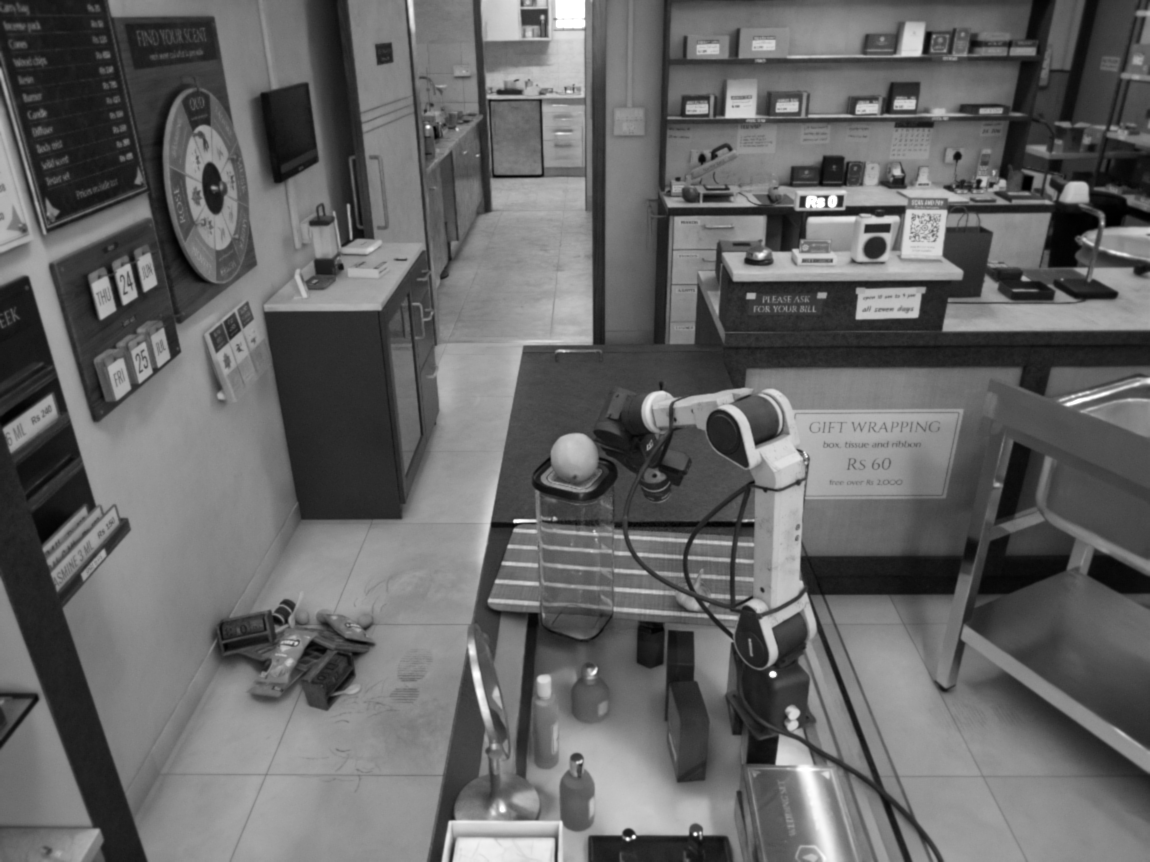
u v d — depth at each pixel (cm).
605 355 239.4
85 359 186.2
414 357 347.8
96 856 147.6
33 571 128.8
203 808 209.6
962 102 437.9
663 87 425.3
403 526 324.6
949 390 249.7
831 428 255.5
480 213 832.6
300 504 326.8
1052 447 194.6
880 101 423.5
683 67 432.8
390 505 326.4
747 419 101.7
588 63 773.8
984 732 228.4
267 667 242.2
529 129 986.0
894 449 258.2
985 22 421.7
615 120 443.2
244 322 270.5
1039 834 199.9
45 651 131.5
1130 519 187.2
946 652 236.5
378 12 376.2
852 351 243.0
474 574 296.2
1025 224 405.1
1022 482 260.3
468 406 423.3
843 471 261.7
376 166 379.3
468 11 762.0
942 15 420.7
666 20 407.5
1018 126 431.9
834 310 236.8
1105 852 195.3
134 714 208.6
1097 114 735.5
